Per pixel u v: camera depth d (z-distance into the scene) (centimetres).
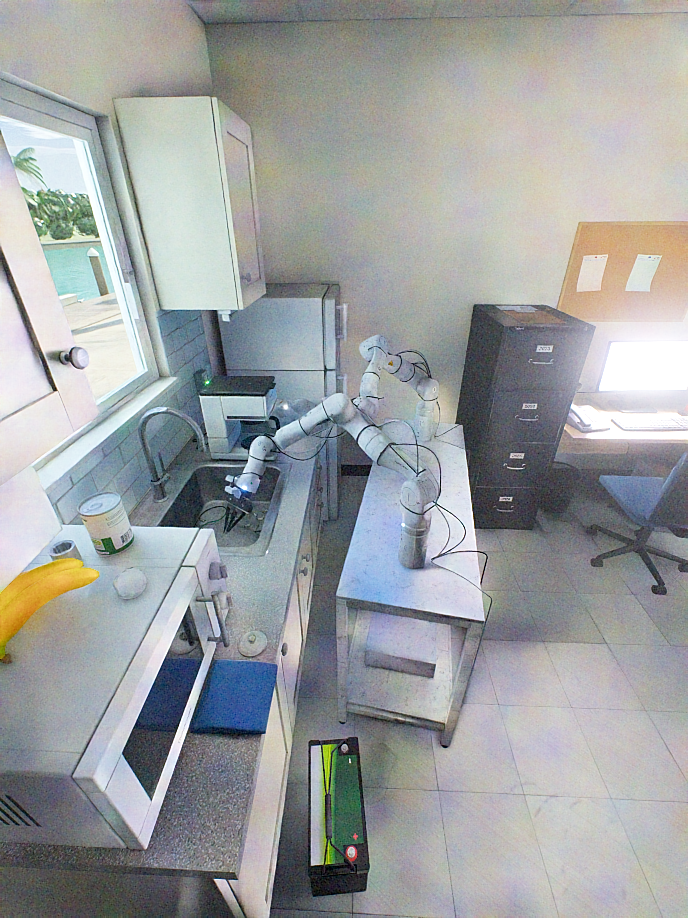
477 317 240.6
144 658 61.3
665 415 241.2
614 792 140.7
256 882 90.6
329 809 118.2
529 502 249.9
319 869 108.6
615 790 141.2
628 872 123.3
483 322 228.8
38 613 68.3
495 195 219.7
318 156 213.9
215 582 89.1
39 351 55.3
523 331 196.7
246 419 153.2
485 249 233.4
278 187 221.8
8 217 49.5
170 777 68.5
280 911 116.6
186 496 150.0
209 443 159.5
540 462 234.7
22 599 60.0
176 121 122.6
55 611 68.6
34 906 76.0
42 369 56.2
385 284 245.3
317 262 240.5
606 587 219.9
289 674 132.5
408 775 145.3
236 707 79.7
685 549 245.3
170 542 83.4
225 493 166.5
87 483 113.0
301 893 119.7
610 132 203.9
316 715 163.2
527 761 148.9
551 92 197.0
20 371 52.6
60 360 58.5
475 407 241.5
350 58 193.6
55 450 107.3
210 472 162.1
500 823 133.5
